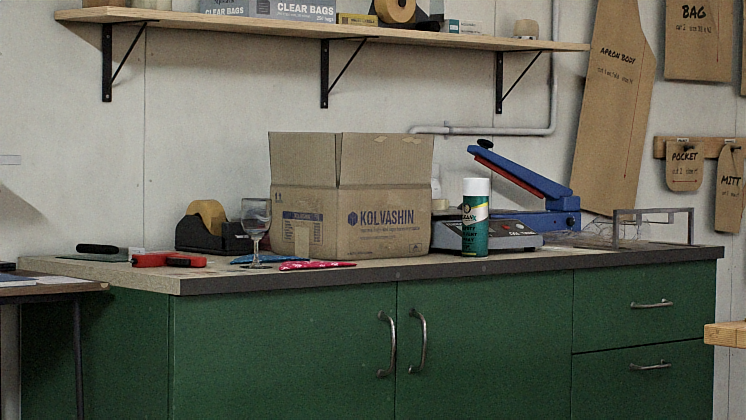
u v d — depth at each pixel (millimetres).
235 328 3130
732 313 5321
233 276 3093
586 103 4711
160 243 3730
